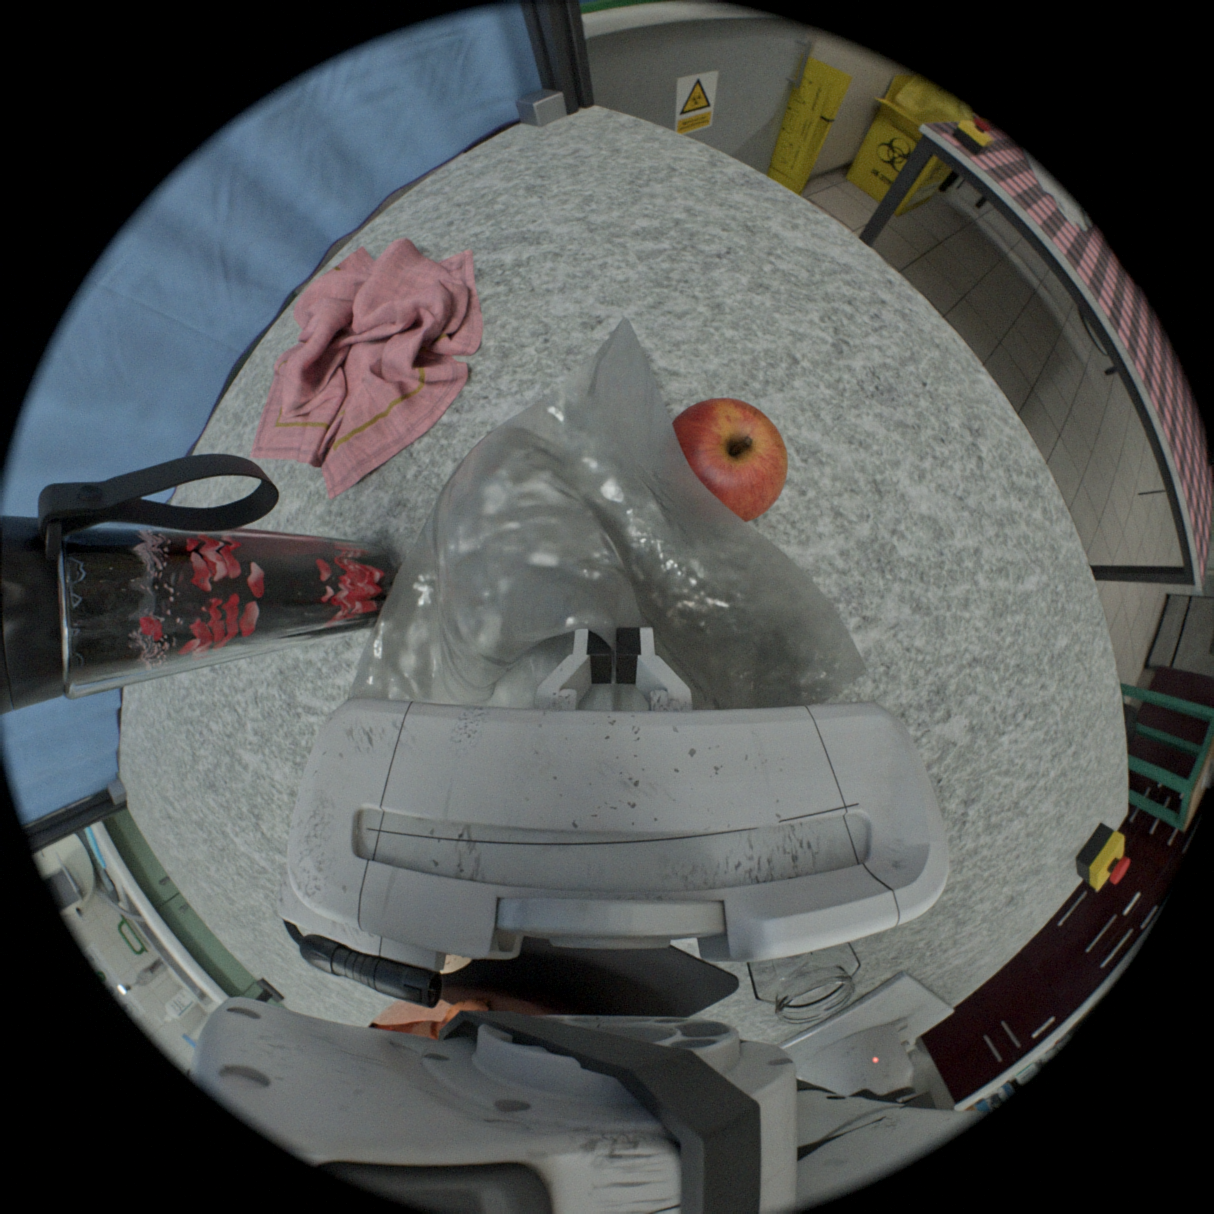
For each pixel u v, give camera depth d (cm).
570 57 12.1
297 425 24.9
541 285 22.7
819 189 86.1
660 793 9.6
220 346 21.6
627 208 21.4
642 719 11.4
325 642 26.4
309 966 32.5
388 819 9.0
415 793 9.4
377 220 22.6
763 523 23.3
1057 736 22.2
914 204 76.9
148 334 13.1
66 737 20.6
